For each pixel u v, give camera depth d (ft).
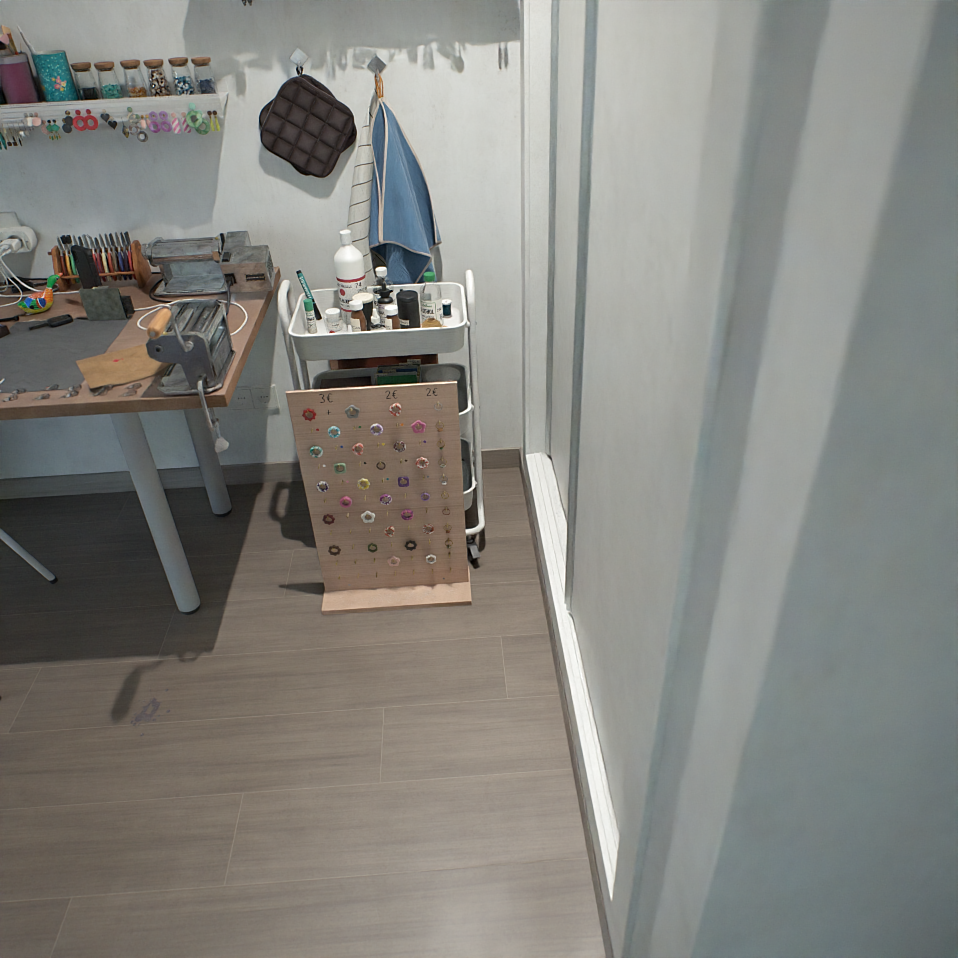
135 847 5.260
